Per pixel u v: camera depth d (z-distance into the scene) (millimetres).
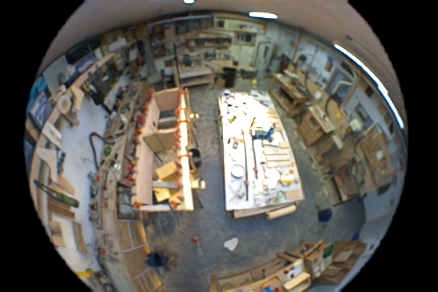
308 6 300
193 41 3263
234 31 3160
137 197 1053
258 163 1710
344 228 1262
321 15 315
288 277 665
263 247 1523
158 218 1800
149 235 1575
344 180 1773
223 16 2422
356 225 1093
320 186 2118
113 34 1157
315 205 1875
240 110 2103
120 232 967
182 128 1668
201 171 2382
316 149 2722
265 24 2818
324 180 2193
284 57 4149
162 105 2221
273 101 3769
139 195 1107
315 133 2371
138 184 1151
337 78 2470
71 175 758
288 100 3462
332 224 1482
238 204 1389
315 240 1380
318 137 2288
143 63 2800
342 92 3266
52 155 286
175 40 2915
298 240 1489
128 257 788
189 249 1518
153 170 2337
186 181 1357
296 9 543
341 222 1415
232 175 1597
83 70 659
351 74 1587
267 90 4156
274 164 1680
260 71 4919
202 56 3739
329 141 2317
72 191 670
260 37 3447
